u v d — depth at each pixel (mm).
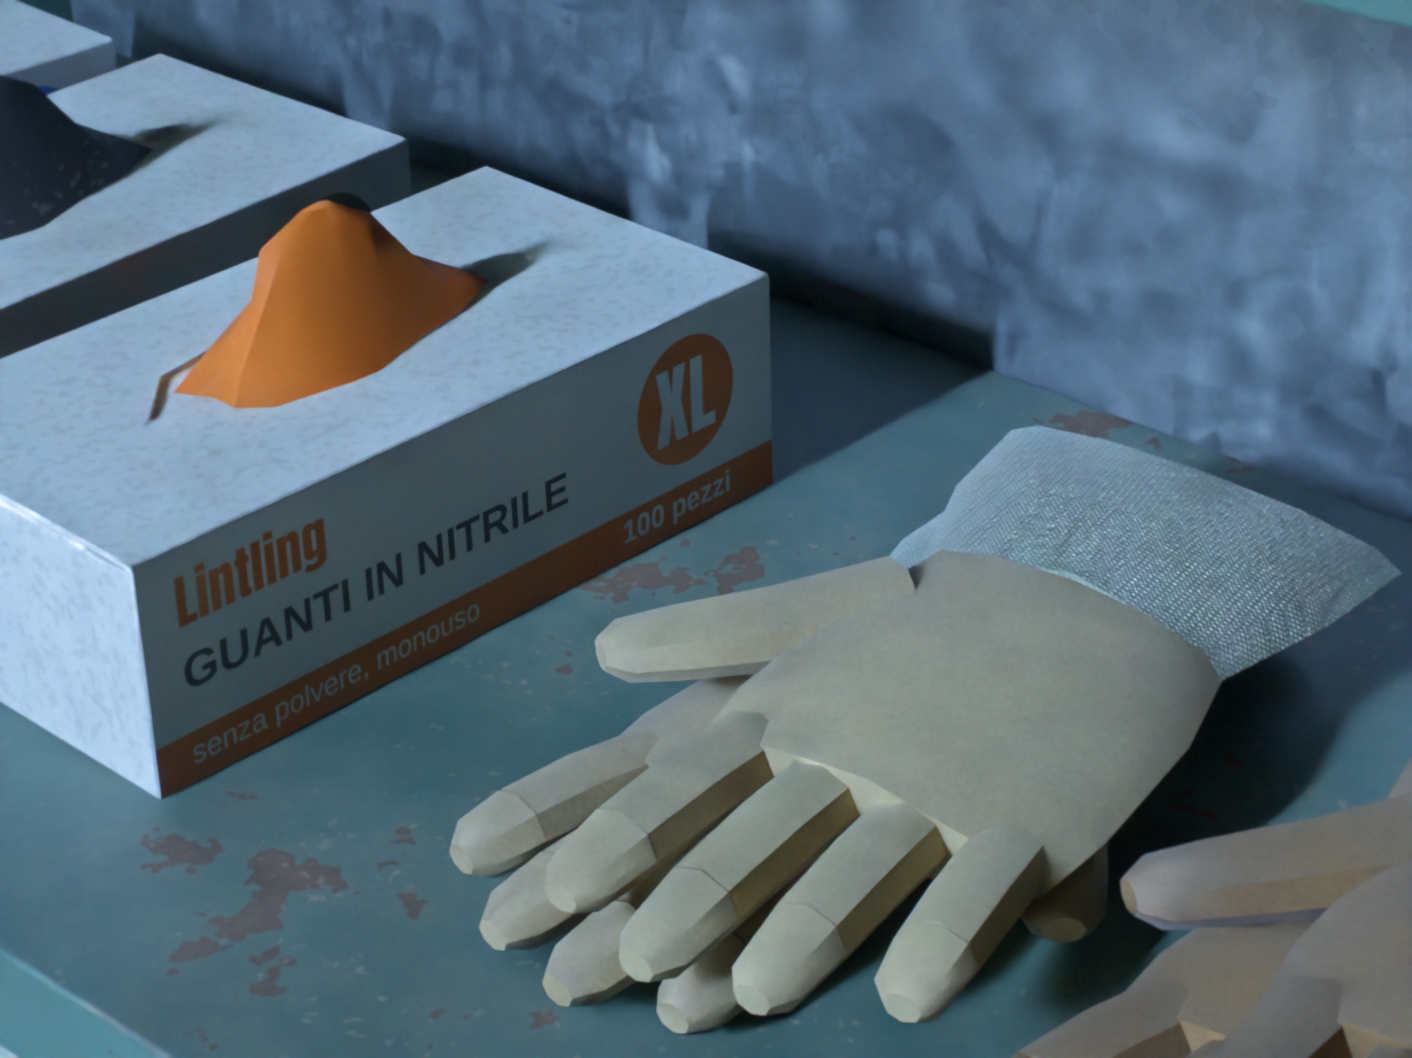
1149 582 817
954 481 962
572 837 729
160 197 991
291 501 824
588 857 722
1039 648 790
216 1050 736
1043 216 990
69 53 1101
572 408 889
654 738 808
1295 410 950
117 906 786
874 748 754
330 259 879
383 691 868
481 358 887
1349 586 835
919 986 694
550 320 907
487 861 775
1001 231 1004
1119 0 940
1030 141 982
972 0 978
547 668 876
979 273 1017
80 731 842
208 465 837
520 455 880
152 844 809
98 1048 756
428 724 853
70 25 1124
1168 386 980
